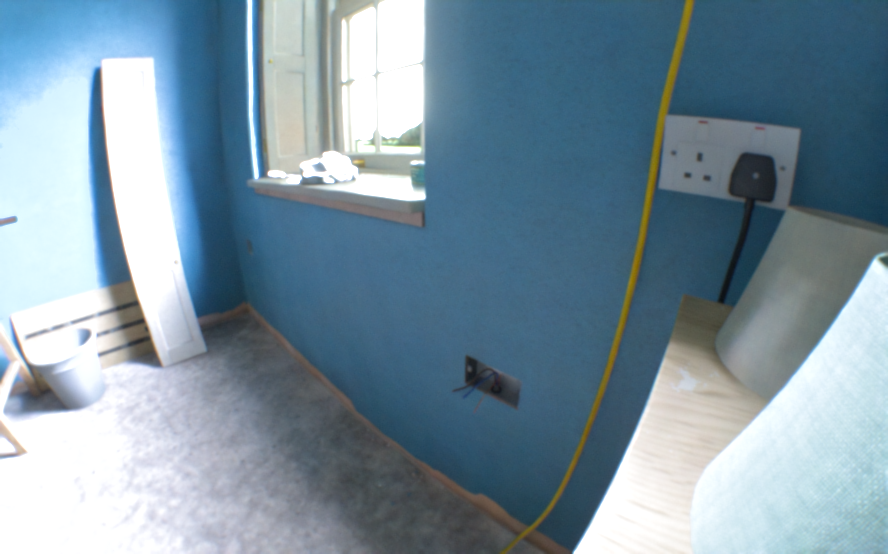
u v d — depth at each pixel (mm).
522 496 689
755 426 103
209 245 1644
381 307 859
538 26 420
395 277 786
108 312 1260
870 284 65
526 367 594
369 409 1082
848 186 229
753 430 102
